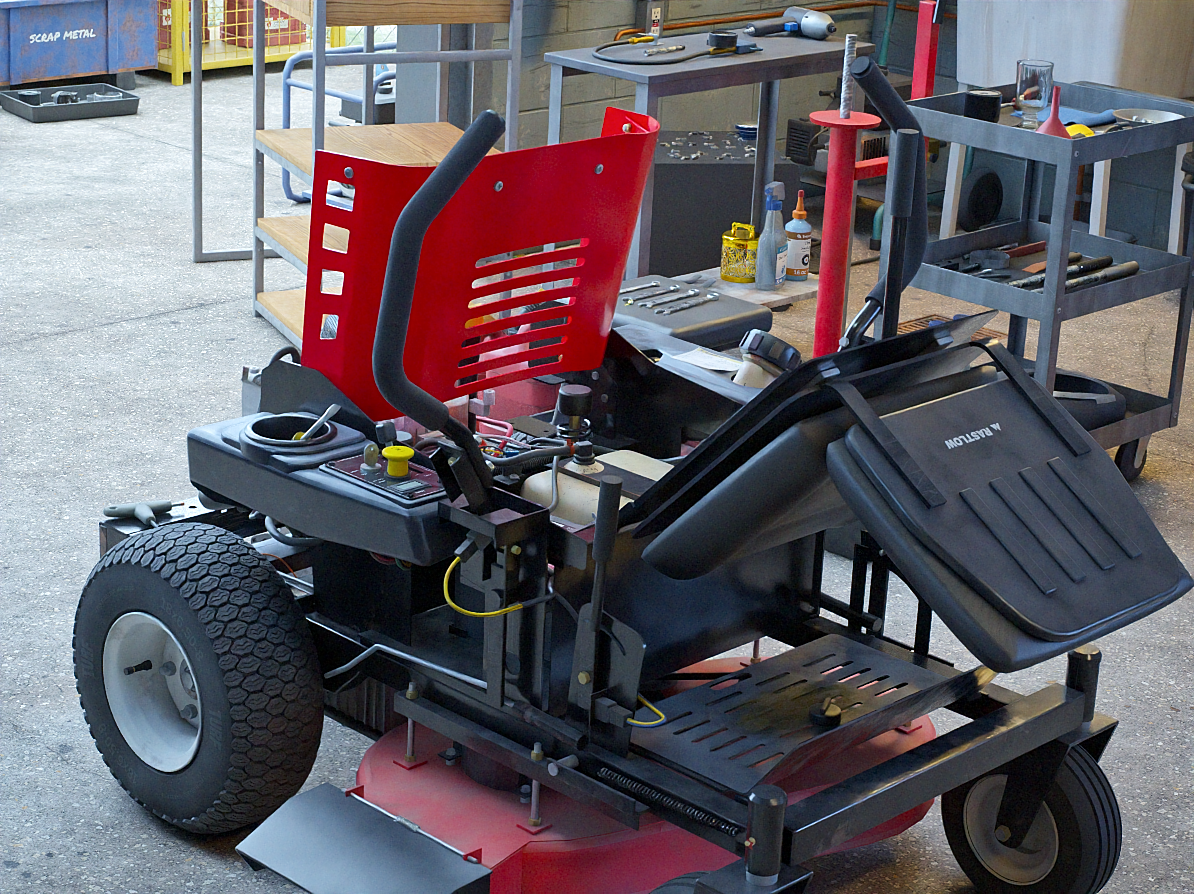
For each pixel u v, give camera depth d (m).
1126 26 6.437
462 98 6.545
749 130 6.555
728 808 3.021
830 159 5.345
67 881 3.435
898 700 3.331
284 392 3.495
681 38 5.729
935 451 2.932
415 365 3.408
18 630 4.249
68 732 3.881
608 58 5.382
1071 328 6.422
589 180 3.485
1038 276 5.087
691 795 3.049
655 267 6.330
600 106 6.941
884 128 7.334
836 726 3.241
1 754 3.797
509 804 3.286
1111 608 2.875
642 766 3.120
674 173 6.259
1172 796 3.853
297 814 3.223
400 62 5.617
